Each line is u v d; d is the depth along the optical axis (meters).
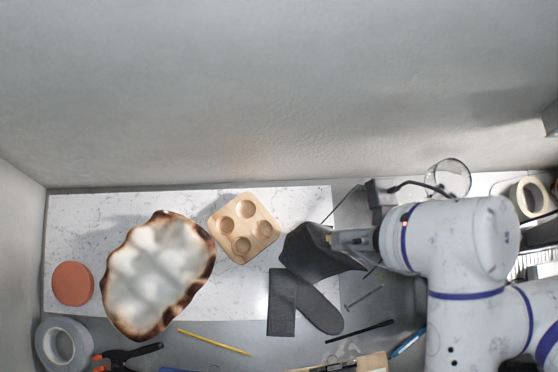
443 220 0.424
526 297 0.402
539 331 0.377
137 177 0.801
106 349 0.731
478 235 0.374
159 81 0.475
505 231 0.388
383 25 0.392
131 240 0.760
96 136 0.605
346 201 0.853
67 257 0.790
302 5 0.363
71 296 0.734
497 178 0.881
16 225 0.696
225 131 0.624
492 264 0.370
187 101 0.528
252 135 0.643
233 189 0.853
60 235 0.805
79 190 0.844
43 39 0.363
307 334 0.760
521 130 0.654
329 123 0.614
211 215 0.833
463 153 0.760
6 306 0.616
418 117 0.602
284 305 0.772
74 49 0.390
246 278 0.792
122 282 0.766
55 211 0.823
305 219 0.835
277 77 0.486
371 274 0.803
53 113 0.519
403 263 0.476
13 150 0.623
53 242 0.799
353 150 0.723
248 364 0.736
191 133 0.623
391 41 0.419
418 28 0.394
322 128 0.631
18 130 0.554
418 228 0.452
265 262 0.804
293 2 0.358
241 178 0.840
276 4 0.360
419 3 0.355
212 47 0.420
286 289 0.780
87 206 0.830
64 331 0.691
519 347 0.383
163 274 0.756
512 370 0.724
